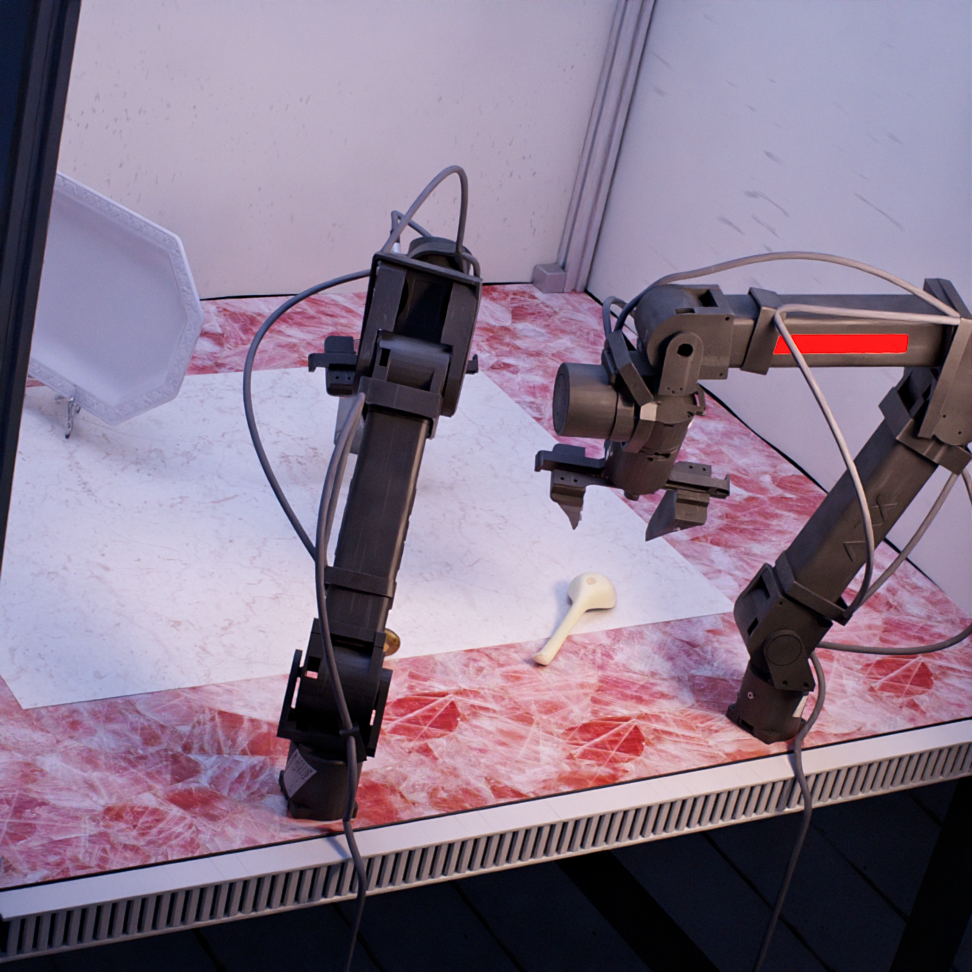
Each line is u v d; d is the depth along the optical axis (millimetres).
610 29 2989
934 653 2515
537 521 2585
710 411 2905
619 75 2990
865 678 2444
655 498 2686
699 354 2095
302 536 2059
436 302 2137
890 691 2431
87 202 2508
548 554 2529
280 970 3182
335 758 2037
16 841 1951
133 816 2012
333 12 2785
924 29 2591
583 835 2170
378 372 2095
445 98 2921
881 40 2644
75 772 2047
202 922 1982
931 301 2102
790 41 2770
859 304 2134
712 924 3456
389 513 2070
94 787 2034
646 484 2198
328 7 2779
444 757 2178
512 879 3455
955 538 2615
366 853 2039
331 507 2056
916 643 2525
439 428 2723
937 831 3773
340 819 2067
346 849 2038
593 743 2246
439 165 2965
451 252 2412
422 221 2993
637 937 3061
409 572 2441
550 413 2813
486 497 2607
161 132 2751
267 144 2833
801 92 2766
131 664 2201
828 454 2780
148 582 2326
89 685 2159
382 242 2976
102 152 2728
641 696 2331
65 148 2697
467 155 2982
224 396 2685
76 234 2544
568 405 2111
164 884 1949
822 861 3642
